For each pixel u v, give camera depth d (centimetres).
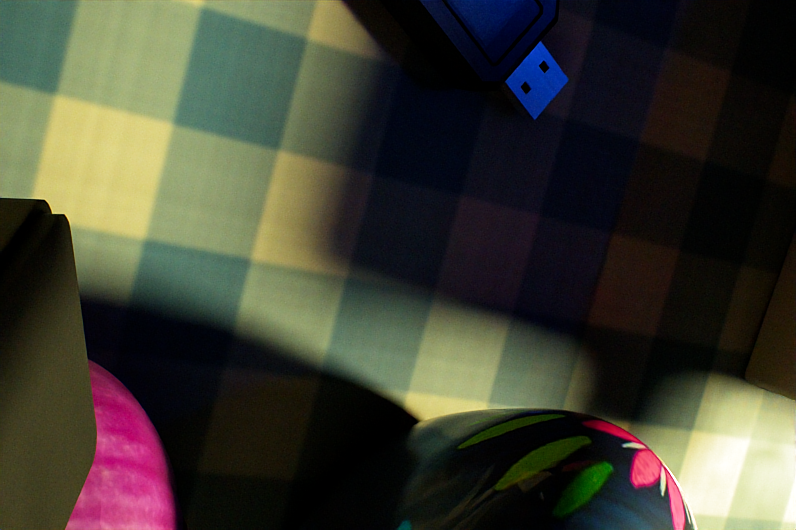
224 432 24.3
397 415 26.3
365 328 25.4
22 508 10.5
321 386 25.2
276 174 23.6
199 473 24.2
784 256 31.3
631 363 29.4
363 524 21.4
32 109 21.0
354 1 23.6
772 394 32.2
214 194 23.1
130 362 22.9
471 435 22.1
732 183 29.8
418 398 26.5
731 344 31.0
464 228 26.1
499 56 24.2
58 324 11.3
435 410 26.8
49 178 21.4
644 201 28.5
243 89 22.9
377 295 25.4
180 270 23.0
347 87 24.0
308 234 24.2
